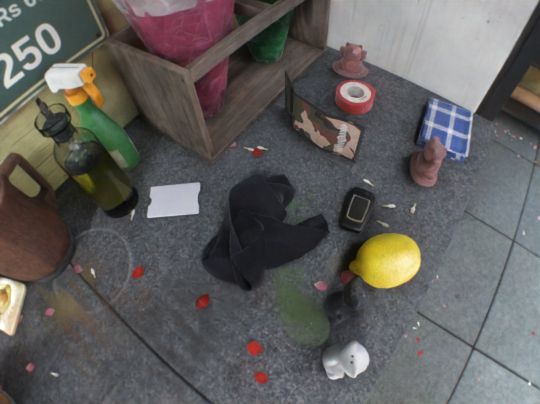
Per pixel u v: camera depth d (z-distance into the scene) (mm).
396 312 427
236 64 680
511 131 1620
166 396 381
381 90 645
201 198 529
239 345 414
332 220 501
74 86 391
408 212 503
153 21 363
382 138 580
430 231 485
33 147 475
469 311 1162
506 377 1023
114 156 519
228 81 651
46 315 434
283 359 404
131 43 533
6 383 380
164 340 418
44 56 402
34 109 443
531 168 1491
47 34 387
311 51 695
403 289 443
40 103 324
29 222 381
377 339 411
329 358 368
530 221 1341
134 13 356
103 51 495
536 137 1598
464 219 1363
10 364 395
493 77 682
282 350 409
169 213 511
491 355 1071
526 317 1128
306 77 670
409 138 579
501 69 663
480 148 565
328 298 415
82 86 395
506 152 1546
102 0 438
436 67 767
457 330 1130
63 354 406
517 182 1451
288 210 512
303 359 403
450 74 755
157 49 422
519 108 1550
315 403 374
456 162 549
